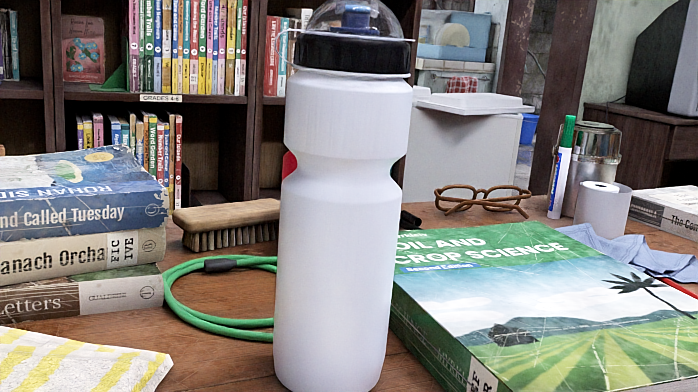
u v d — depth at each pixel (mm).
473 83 3917
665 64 2330
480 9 4193
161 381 388
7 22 1516
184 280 537
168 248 606
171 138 1607
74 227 457
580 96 2514
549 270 520
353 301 362
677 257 676
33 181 480
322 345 367
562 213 841
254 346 439
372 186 356
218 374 401
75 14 1674
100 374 361
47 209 443
